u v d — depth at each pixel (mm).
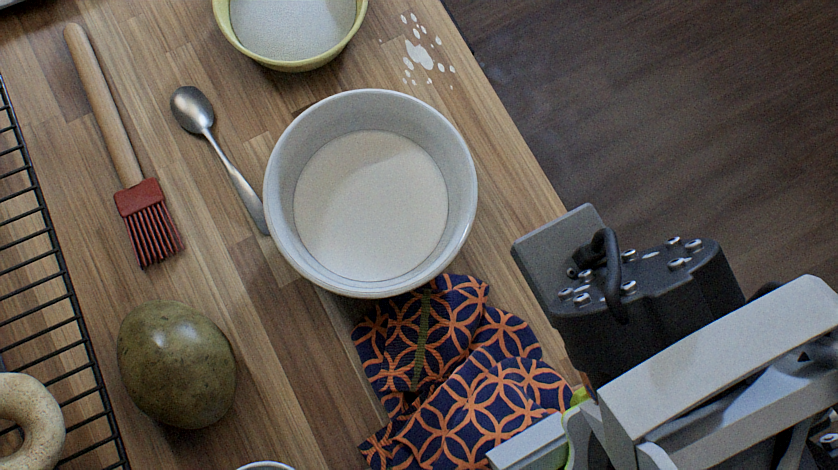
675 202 1776
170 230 802
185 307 745
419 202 797
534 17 1893
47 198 819
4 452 754
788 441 339
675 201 1776
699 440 316
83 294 794
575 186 1781
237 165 832
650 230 1757
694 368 319
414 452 738
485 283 798
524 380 771
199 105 846
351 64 865
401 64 866
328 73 862
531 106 1831
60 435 668
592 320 344
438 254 773
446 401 753
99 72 846
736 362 318
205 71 860
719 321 329
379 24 879
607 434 334
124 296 794
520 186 831
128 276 799
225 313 791
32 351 779
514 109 1828
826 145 1819
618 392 320
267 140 840
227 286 798
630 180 1787
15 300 791
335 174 803
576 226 417
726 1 1913
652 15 1899
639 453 310
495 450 473
